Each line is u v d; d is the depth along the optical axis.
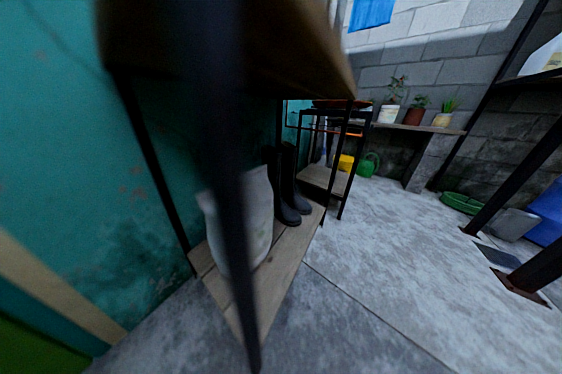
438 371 0.408
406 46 1.319
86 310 0.350
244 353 0.434
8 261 0.239
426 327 0.501
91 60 0.262
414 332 0.488
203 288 0.592
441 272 0.690
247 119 0.678
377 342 0.465
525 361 0.422
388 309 0.550
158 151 0.401
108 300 0.384
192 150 0.488
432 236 0.910
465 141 1.270
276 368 0.410
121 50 0.175
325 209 0.886
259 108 0.730
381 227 0.972
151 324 0.478
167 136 0.411
